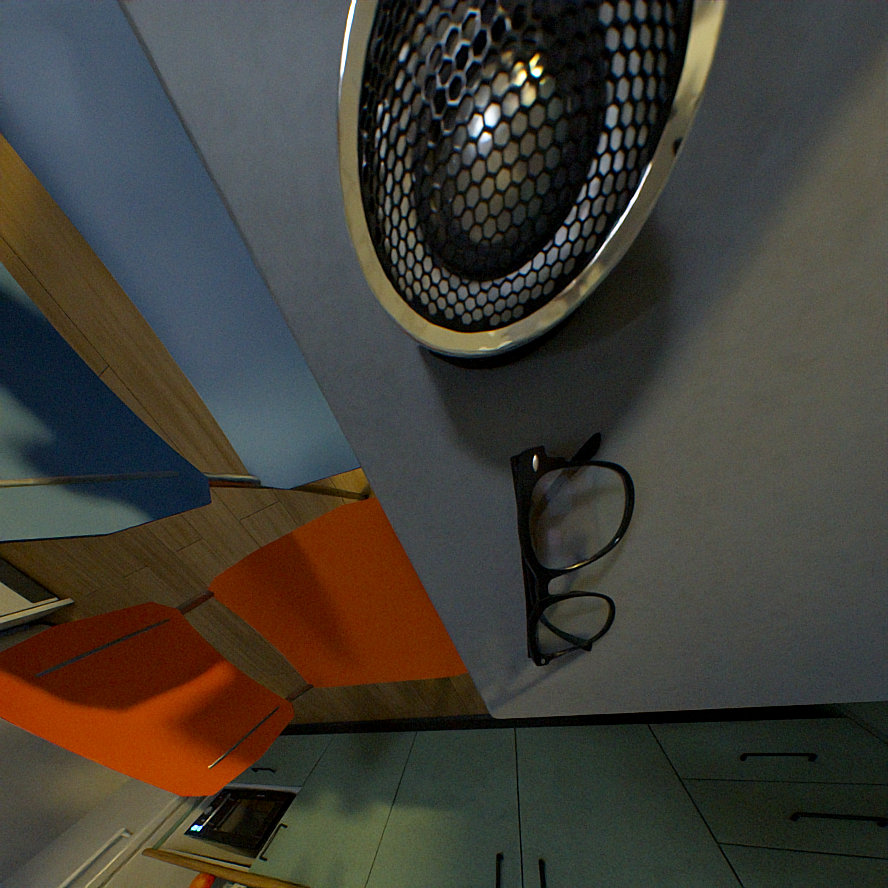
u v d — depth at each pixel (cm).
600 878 69.4
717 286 9.0
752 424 10.9
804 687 18.3
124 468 28.2
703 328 9.6
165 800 141.6
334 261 10.2
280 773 142.4
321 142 8.6
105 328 65.4
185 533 100.4
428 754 121.6
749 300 9.0
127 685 46.0
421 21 5.5
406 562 45.8
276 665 145.8
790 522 12.7
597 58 5.3
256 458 38.5
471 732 124.5
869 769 70.6
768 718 95.7
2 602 125.8
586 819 81.3
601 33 5.2
